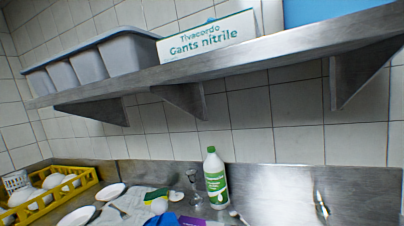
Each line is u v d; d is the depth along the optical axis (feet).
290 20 1.154
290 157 1.996
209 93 2.213
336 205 1.882
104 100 2.578
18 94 3.793
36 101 1.861
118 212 2.425
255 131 2.088
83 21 2.798
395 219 1.622
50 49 3.316
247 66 1.108
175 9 2.133
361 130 1.669
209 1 1.948
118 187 2.995
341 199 1.848
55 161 4.146
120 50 1.306
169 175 2.784
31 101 1.904
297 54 0.892
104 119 2.553
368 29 0.693
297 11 1.080
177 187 2.775
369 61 1.040
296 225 1.738
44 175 3.964
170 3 2.138
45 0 3.043
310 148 1.888
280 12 1.706
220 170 2.047
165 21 2.222
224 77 2.089
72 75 1.667
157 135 2.736
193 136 2.467
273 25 1.755
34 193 2.875
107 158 3.406
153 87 1.397
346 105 1.669
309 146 1.887
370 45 1.015
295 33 0.793
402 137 1.560
